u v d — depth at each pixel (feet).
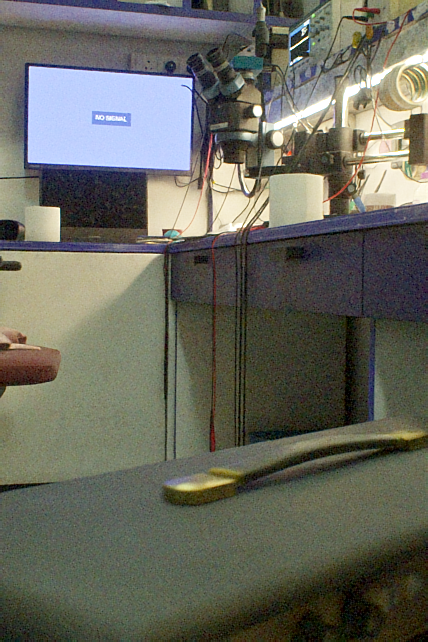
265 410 9.298
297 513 1.668
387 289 4.571
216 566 1.349
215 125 7.220
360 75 6.745
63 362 8.790
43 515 1.630
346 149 6.989
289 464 1.947
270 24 10.043
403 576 1.691
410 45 6.240
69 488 1.845
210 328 9.108
